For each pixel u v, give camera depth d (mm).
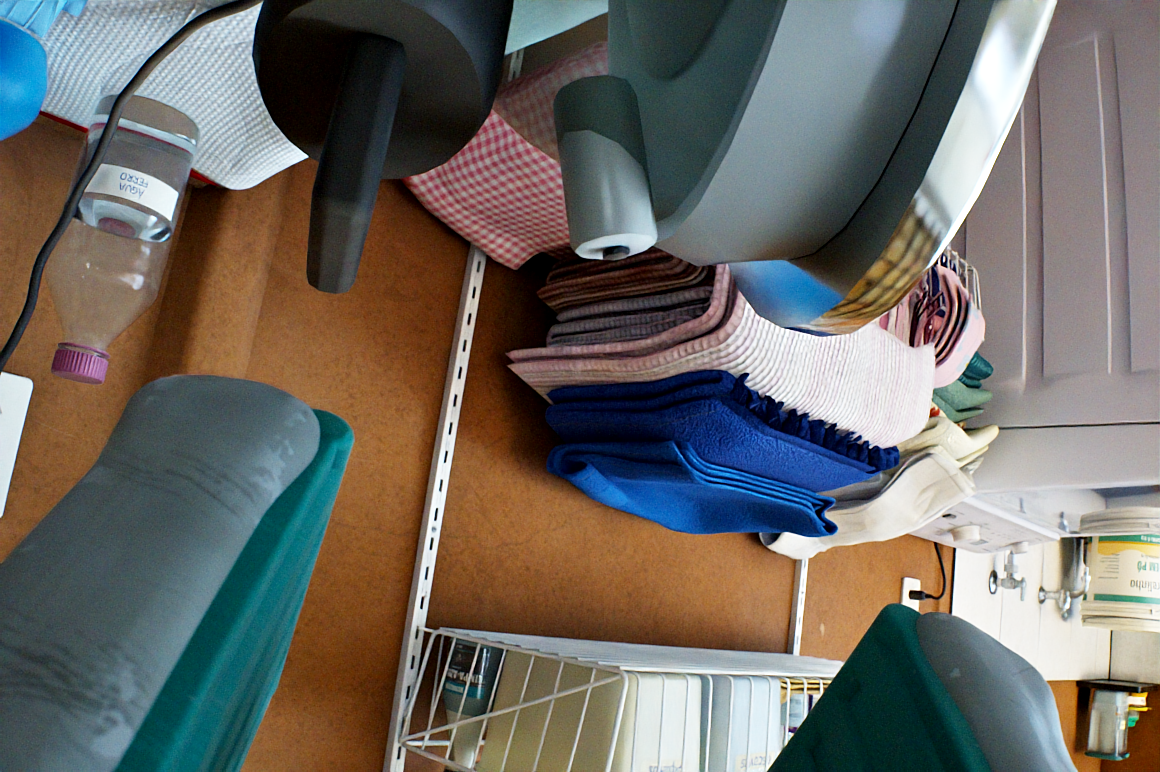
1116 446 1278
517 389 1089
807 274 85
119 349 757
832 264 81
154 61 528
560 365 970
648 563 1238
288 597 52
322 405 900
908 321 1087
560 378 992
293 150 674
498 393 1067
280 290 874
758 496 1002
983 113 68
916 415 1093
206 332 786
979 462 1353
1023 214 1473
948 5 69
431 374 999
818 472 1024
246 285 817
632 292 961
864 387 997
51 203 720
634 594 1213
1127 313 1316
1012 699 55
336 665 888
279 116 78
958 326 1159
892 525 1310
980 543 1817
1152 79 1364
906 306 1090
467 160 888
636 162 77
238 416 50
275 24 63
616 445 954
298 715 853
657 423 906
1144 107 1364
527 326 1107
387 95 63
